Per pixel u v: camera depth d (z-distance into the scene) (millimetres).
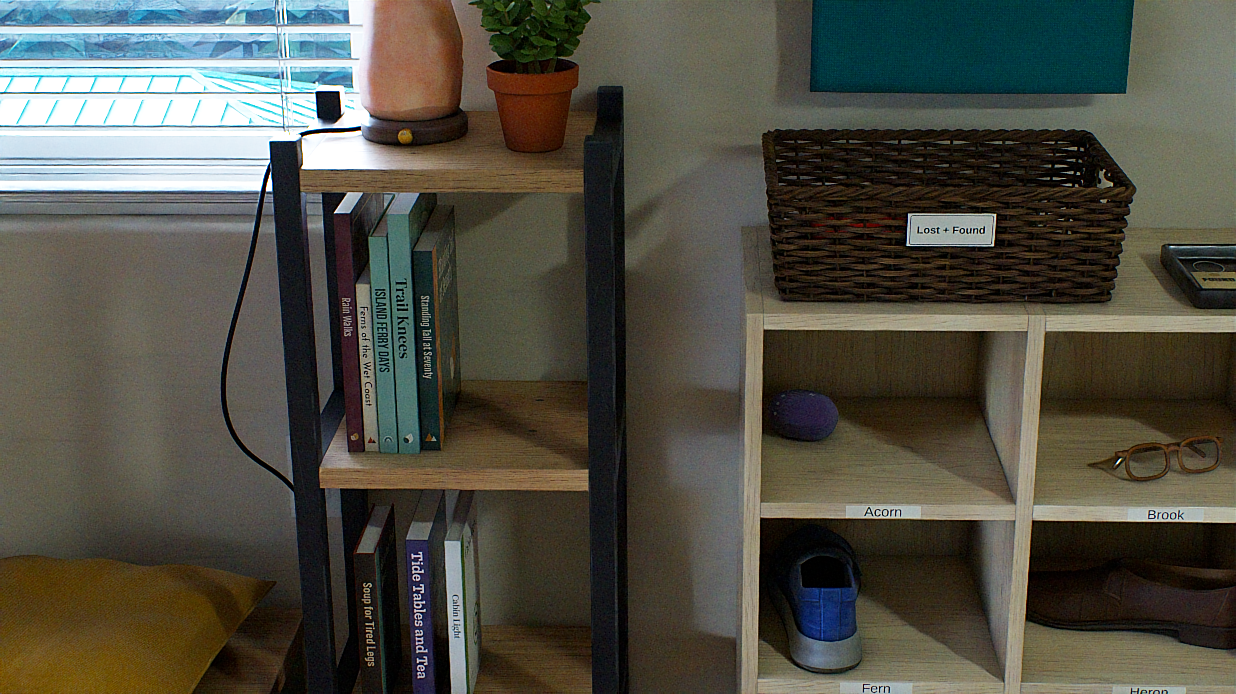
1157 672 2146
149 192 2396
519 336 2385
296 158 2012
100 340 2413
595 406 2089
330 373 2413
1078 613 2237
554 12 1986
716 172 2303
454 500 2464
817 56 2197
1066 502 2061
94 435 2457
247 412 2436
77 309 2400
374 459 2148
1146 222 2299
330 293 2324
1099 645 2206
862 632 2241
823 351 2347
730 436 2417
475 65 2273
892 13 2169
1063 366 2339
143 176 2473
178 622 2267
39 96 2383
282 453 2453
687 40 2251
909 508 2062
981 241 1981
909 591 2339
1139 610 2220
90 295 2393
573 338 2382
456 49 2105
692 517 2456
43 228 2374
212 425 2445
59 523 2501
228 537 2497
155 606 2296
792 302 2030
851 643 2149
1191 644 2203
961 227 1976
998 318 1986
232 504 2481
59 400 2443
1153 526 2405
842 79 2202
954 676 2142
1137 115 2256
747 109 2275
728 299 2356
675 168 2304
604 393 2083
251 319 2394
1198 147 2265
